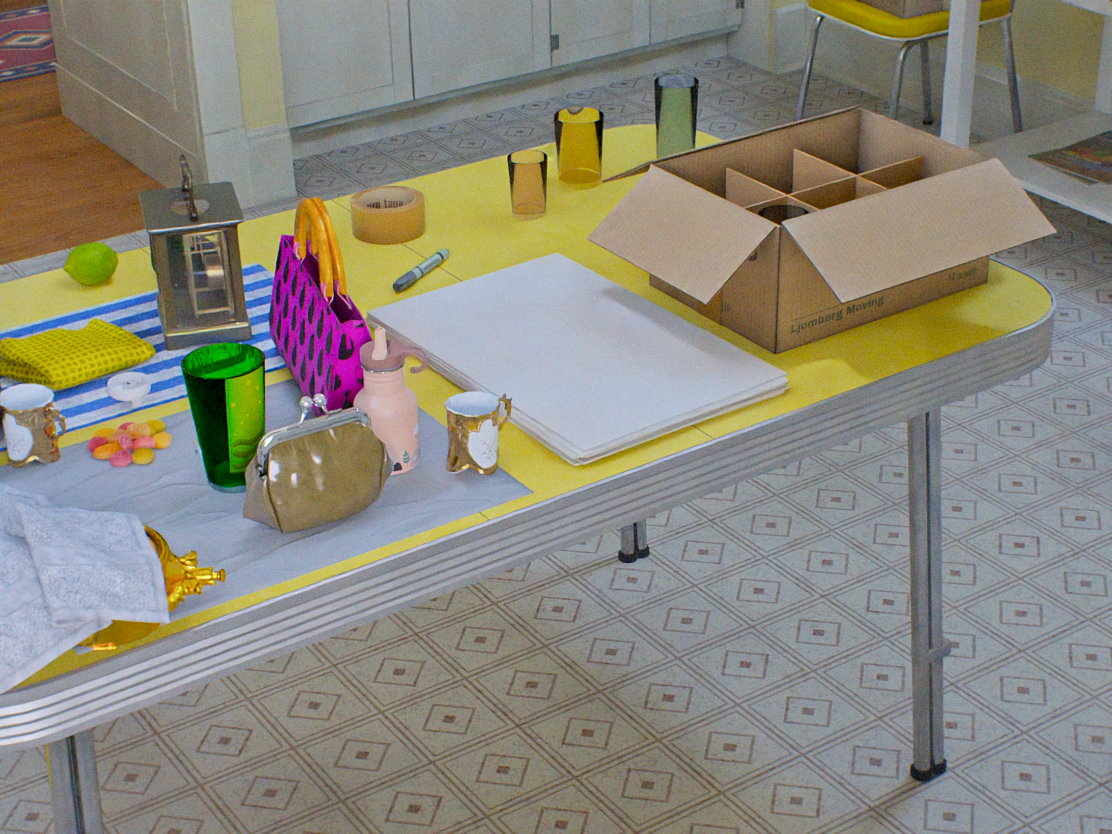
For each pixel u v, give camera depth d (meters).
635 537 3.384
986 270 2.556
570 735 2.964
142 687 1.888
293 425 2.009
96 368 2.351
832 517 3.506
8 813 2.830
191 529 2.058
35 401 2.201
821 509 3.531
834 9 4.783
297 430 2.011
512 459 2.180
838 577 3.333
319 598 1.971
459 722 2.998
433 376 2.364
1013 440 3.741
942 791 2.830
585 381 2.298
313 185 4.988
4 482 2.158
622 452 2.189
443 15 5.165
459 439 2.131
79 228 4.768
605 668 3.115
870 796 2.824
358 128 5.227
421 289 2.588
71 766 2.020
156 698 1.902
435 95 5.264
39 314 2.543
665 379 2.299
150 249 2.637
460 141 5.249
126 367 2.385
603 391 2.275
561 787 2.856
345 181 5.008
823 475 3.639
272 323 2.383
